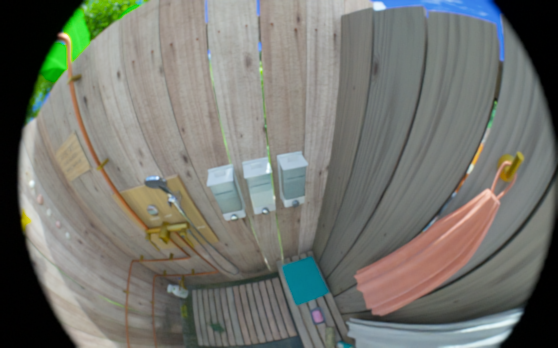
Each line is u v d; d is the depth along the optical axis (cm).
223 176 47.2
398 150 28.6
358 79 33.8
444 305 13.6
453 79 11.2
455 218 13.4
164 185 37.9
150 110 30.3
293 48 33.3
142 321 41.2
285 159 53.6
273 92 40.5
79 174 23.3
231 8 21.0
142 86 25.0
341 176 56.0
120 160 33.3
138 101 26.8
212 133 42.3
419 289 18.7
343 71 38.2
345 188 54.9
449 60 10.1
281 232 88.1
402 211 30.0
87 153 23.4
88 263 23.7
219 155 47.6
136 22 11.3
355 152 44.9
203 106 36.4
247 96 38.9
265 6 23.0
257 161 52.5
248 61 32.6
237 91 37.1
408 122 24.0
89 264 24.2
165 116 33.5
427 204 22.7
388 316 32.0
